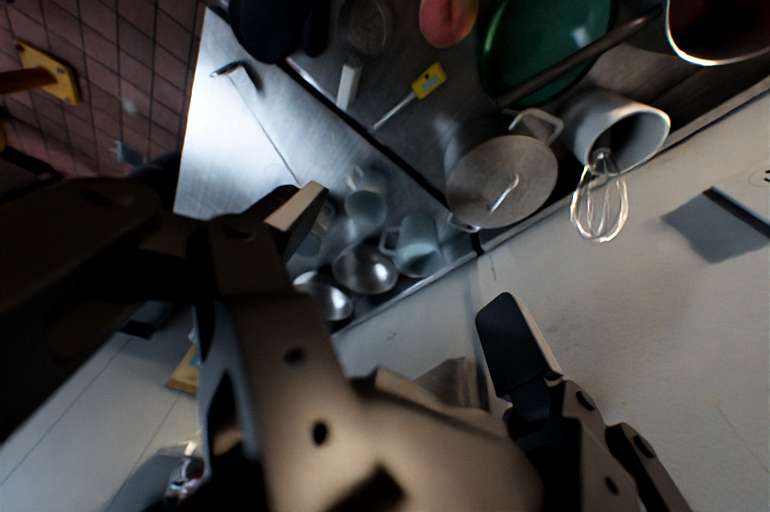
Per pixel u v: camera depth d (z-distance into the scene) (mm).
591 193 475
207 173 661
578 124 403
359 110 506
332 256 837
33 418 1637
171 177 1498
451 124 503
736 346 258
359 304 980
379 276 838
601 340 348
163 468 1868
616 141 429
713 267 299
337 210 696
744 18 337
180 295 50
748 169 310
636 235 380
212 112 545
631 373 308
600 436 62
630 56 400
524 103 424
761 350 245
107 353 1984
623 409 298
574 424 54
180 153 1635
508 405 399
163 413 2009
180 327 2355
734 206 309
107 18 1177
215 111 543
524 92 338
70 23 1210
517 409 79
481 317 112
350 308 901
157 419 1973
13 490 1477
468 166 424
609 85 429
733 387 247
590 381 335
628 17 343
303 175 629
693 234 329
